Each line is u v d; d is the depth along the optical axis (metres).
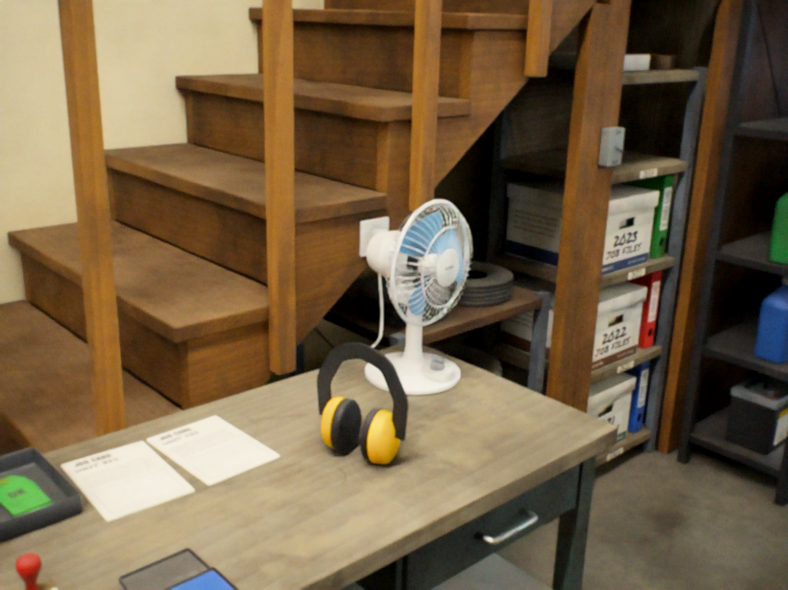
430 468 1.505
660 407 3.471
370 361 1.467
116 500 1.373
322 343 3.266
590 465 1.703
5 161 2.323
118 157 2.369
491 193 3.013
